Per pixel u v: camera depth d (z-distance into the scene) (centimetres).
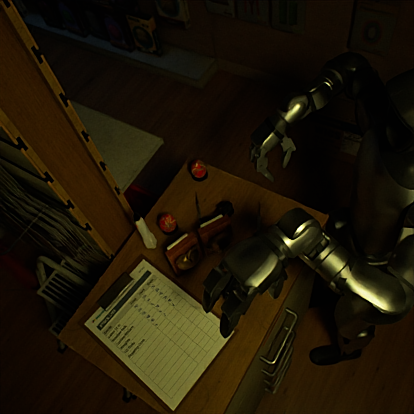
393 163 77.9
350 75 98.8
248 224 108.1
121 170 126.2
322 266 65.7
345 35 194.2
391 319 62.8
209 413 87.1
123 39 263.3
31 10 313.1
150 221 113.1
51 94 75.0
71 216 92.9
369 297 62.3
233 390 88.6
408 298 63.8
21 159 77.4
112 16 251.3
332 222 122.0
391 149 79.0
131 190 190.1
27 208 95.1
